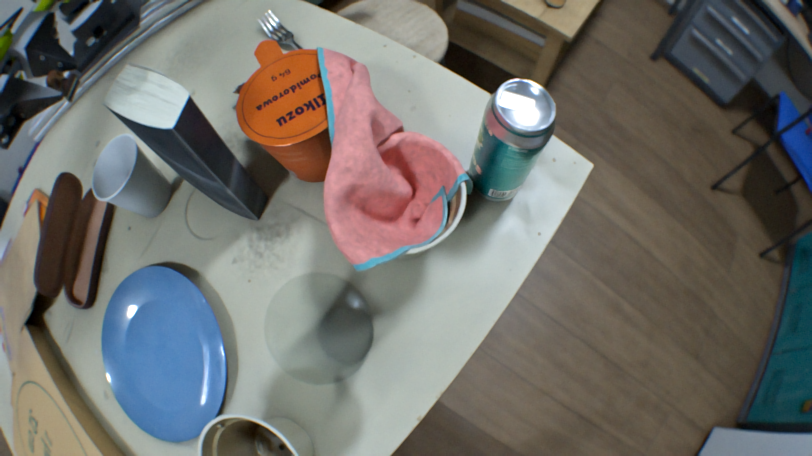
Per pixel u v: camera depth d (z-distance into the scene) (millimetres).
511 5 870
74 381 300
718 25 973
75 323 325
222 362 310
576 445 942
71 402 265
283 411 313
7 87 96
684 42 1195
